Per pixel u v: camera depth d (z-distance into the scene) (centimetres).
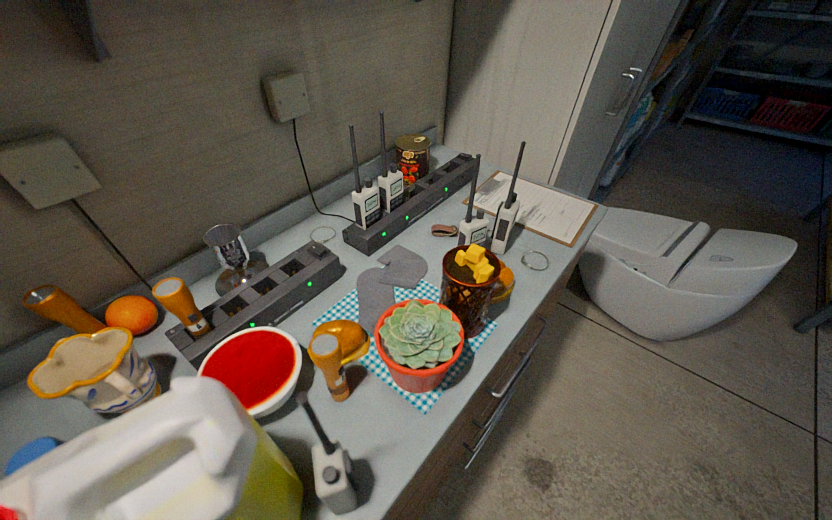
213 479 26.9
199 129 63.6
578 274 204.7
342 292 74.4
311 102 78.8
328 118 84.5
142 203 62.1
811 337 176.1
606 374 160.0
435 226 86.4
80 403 57.1
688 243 147.8
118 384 45.8
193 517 26.8
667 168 292.6
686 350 169.5
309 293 71.0
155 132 58.7
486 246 85.3
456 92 114.4
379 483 49.4
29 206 51.6
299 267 73.3
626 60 107.6
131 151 57.4
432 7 93.8
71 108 50.1
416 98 106.2
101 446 25.1
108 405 49.9
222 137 67.3
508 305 72.5
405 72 97.4
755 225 239.0
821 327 180.5
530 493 126.5
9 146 46.1
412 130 112.2
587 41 84.8
